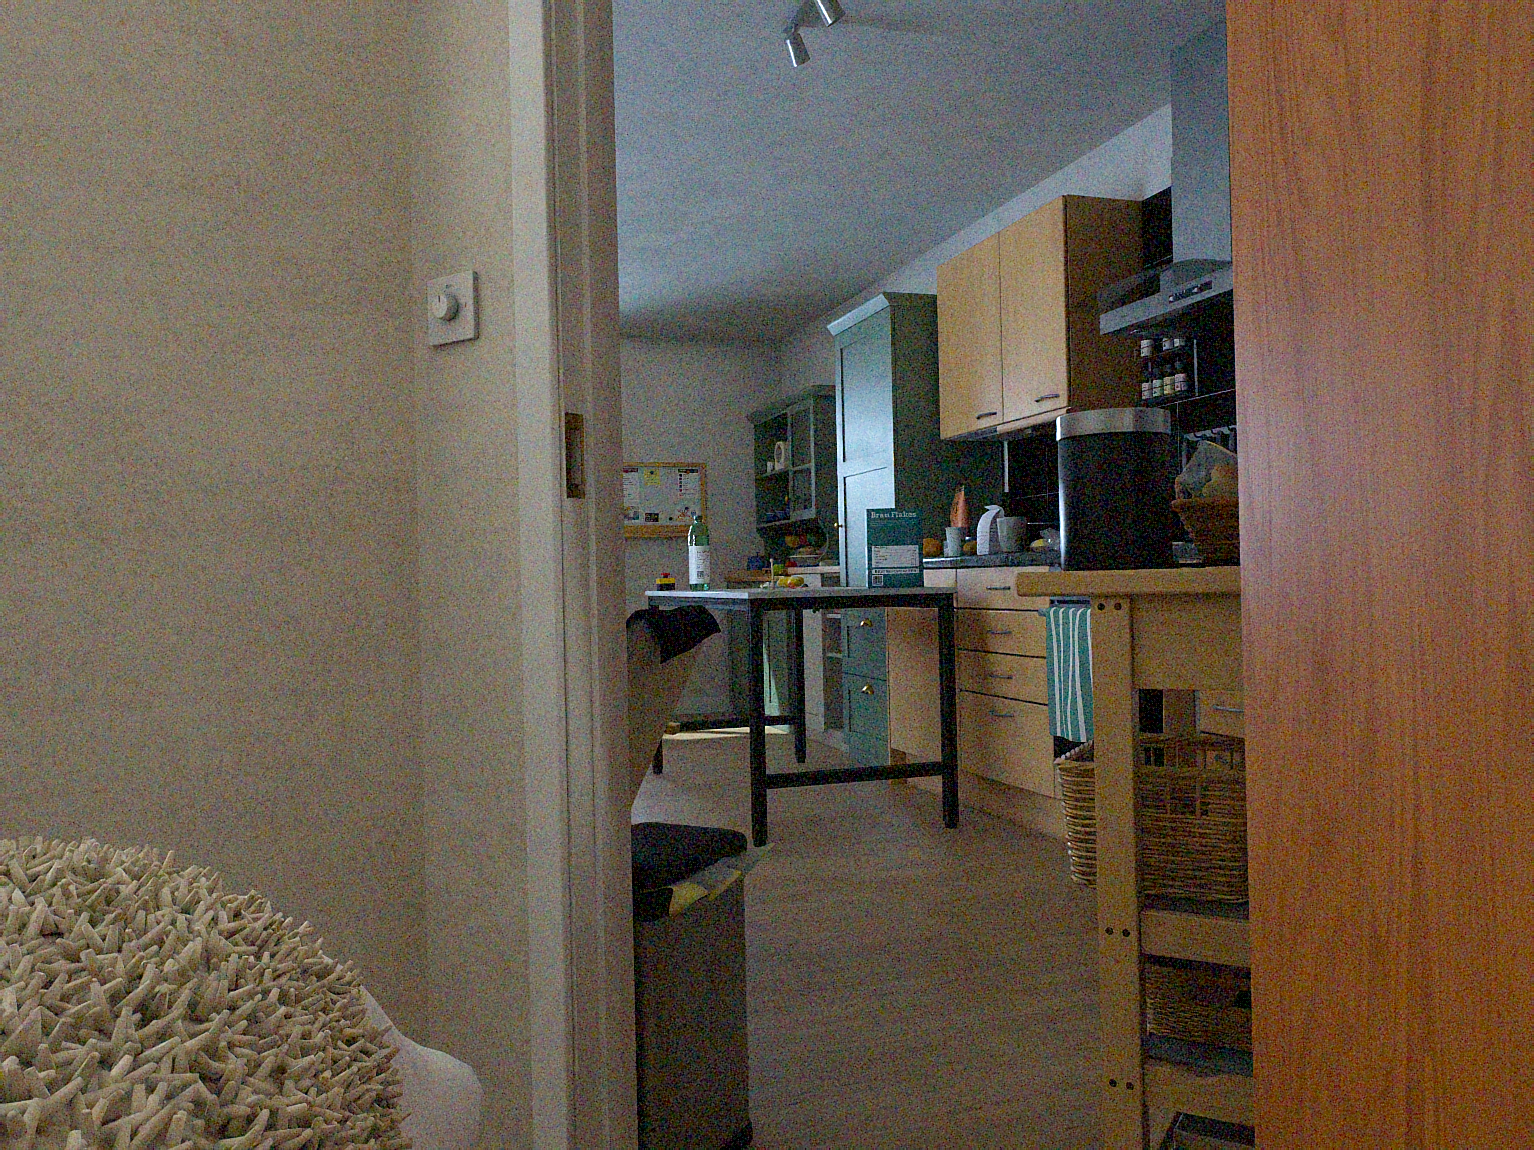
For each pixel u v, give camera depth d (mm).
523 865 1438
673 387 7397
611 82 1489
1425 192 700
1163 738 1564
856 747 5216
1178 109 3472
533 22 1396
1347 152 780
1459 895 684
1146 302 3403
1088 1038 2102
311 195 1505
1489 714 655
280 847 1483
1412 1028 731
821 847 3641
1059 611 3375
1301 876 859
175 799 1446
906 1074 1968
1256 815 924
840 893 3106
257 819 1475
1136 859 1261
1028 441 4740
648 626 2321
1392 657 743
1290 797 872
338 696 1507
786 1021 2216
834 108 3858
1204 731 2903
